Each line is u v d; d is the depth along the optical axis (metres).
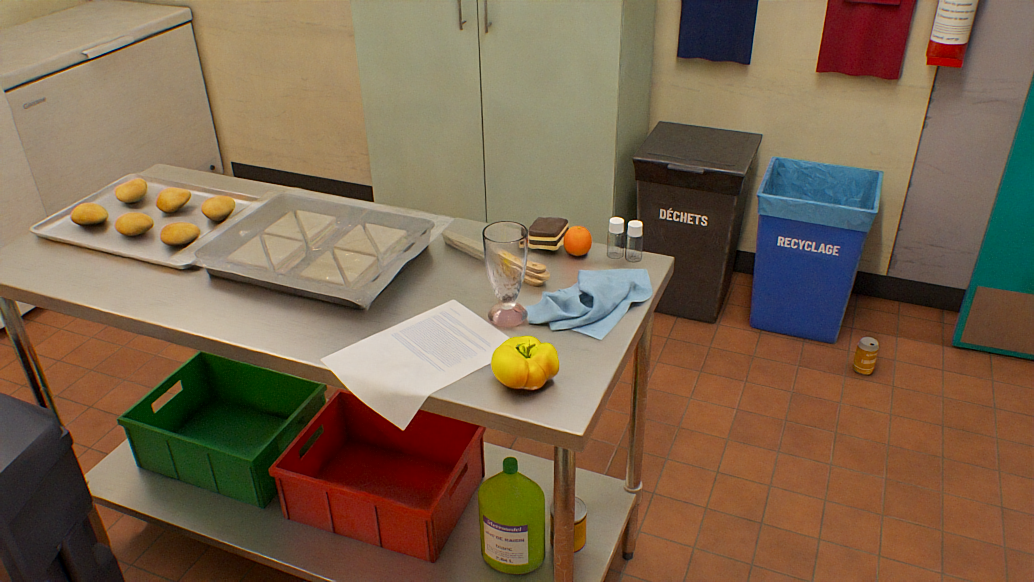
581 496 2.127
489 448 2.279
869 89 2.944
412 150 3.271
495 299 1.696
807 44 2.948
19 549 1.674
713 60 3.032
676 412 2.766
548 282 1.746
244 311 1.677
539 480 2.176
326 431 2.193
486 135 3.110
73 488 1.821
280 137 4.075
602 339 1.575
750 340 3.090
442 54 3.014
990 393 2.817
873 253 3.231
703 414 2.756
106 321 1.706
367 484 2.169
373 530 1.977
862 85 2.946
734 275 3.468
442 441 2.182
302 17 3.689
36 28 3.632
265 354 1.564
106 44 3.479
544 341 1.574
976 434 2.653
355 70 3.720
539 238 1.830
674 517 2.392
